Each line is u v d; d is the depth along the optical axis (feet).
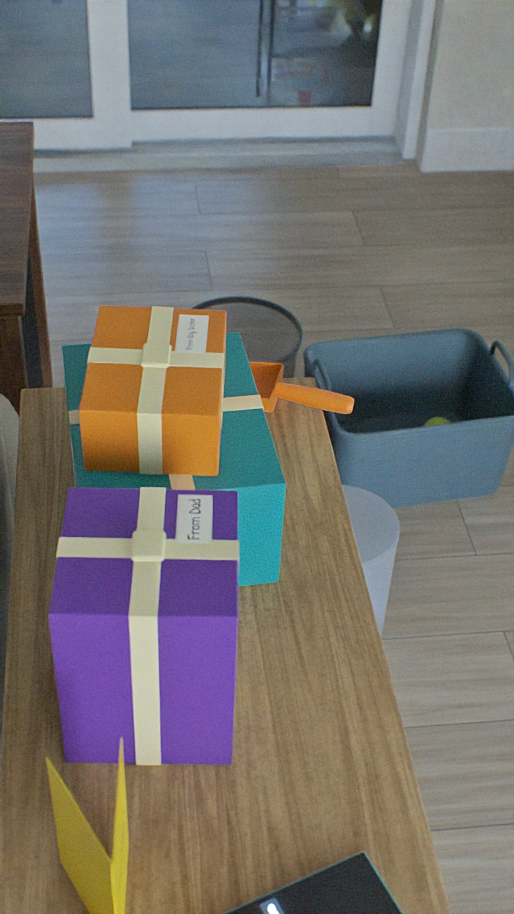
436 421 8.388
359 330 9.639
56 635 3.067
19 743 3.492
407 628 7.219
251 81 13.327
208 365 3.711
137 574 3.130
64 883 3.160
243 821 3.322
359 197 11.350
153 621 3.032
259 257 10.446
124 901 3.086
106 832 3.280
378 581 6.633
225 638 3.082
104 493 3.367
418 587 7.483
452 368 8.601
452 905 5.853
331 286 10.128
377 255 10.546
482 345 8.283
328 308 9.868
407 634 7.183
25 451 4.493
